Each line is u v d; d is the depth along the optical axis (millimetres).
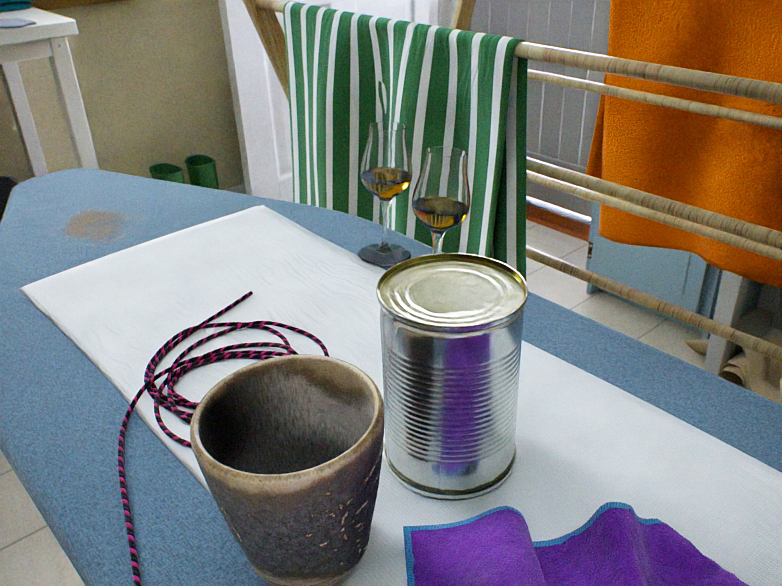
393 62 774
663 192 1025
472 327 340
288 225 708
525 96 675
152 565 367
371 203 915
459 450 378
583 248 2588
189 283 615
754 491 392
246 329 550
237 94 2363
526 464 415
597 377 483
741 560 354
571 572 343
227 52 2316
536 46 635
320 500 300
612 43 1002
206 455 302
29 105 2206
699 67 926
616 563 327
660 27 934
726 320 1775
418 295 372
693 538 367
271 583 345
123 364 517
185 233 700
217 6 2480
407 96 757
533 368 494
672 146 989
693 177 997
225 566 365
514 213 730
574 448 425
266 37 959
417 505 392
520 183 713
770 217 910
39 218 751
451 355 348
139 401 480
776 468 411
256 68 2366
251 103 2400
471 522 372
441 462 383
